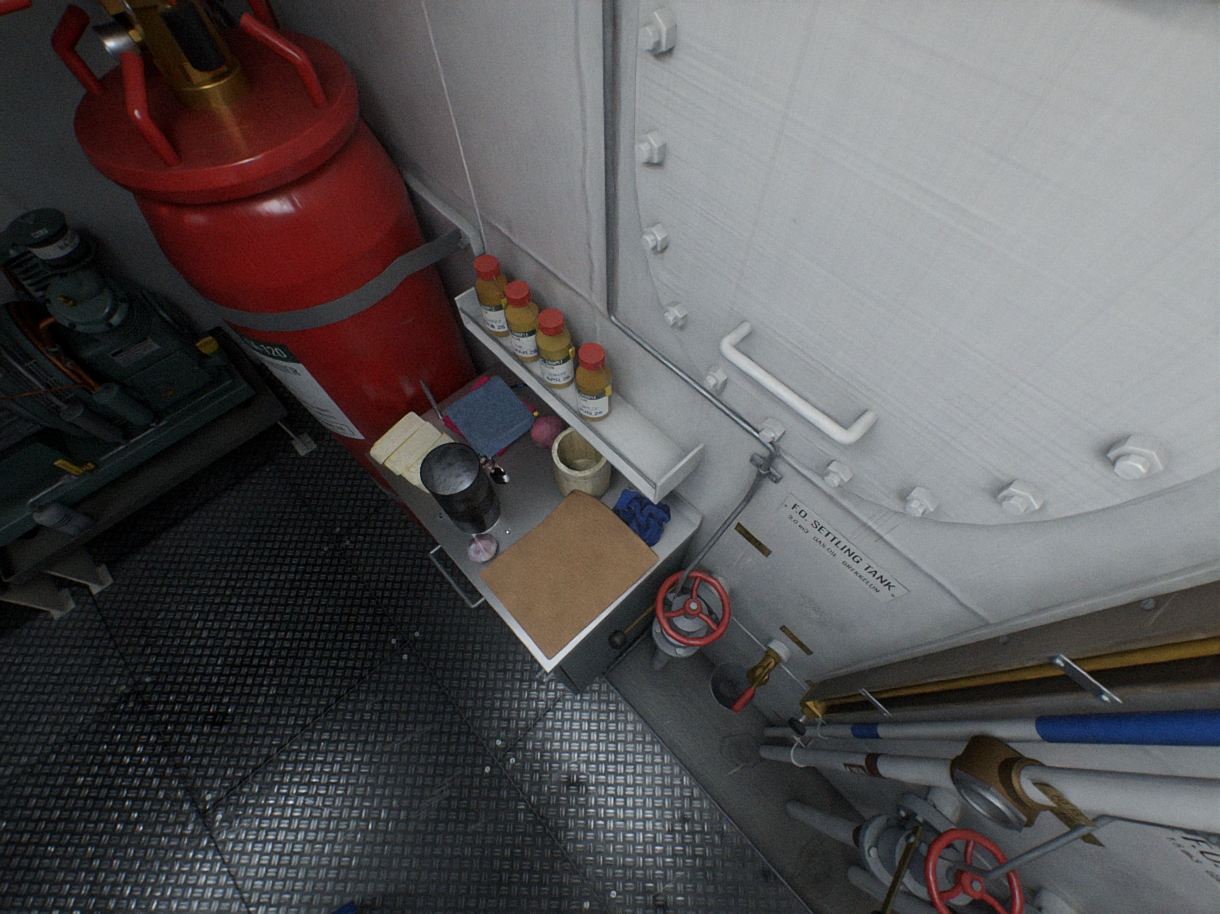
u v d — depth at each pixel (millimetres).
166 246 807
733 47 369
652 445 911
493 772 1616
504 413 1150
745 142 409
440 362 1177
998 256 328
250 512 2006
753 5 342
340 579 1890
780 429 601
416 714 1689
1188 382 297
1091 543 439
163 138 652
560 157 643
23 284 1616
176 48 675
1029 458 400
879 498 557
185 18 618
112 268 1745
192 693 1713
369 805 1575
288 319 879
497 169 773
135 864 1505
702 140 438
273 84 763
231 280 812
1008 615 567
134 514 1999
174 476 1742
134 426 1756
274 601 1852
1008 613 565
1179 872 627
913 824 970
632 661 1764
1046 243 306
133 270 1788
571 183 660
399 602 1853
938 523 558
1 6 573
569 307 883
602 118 549
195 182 683
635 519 1053
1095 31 241
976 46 274
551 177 684
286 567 1909
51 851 1518
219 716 1683
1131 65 239
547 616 972
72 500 1678
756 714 1692
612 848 1530
